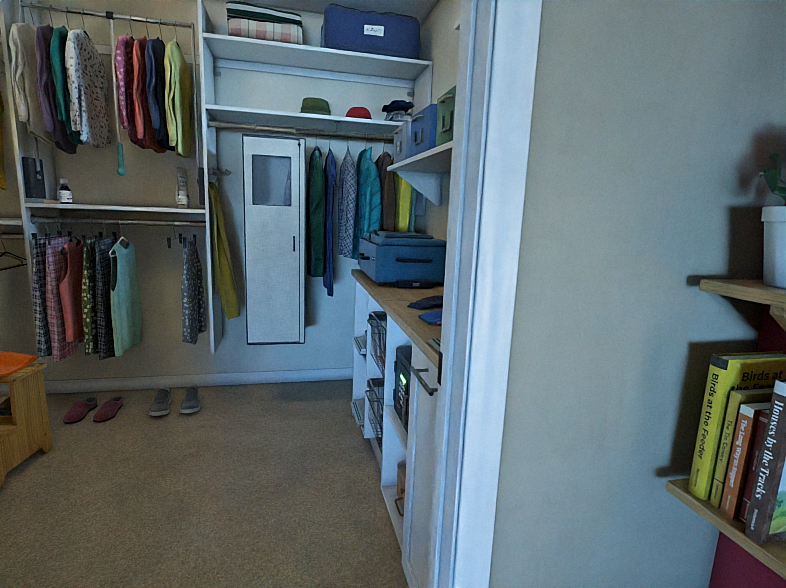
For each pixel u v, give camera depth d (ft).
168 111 7.535
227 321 9.981
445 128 5.272
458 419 2.385
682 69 2.260
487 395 2.310
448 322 2.453
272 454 7.434
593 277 2.371
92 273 7.956
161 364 9.825
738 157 2.442
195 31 8.785
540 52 2.072
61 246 8.114
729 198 2.480
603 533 2.735
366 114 9.083
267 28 8.074
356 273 7.890
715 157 2.407
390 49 8.515
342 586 4.892
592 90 2.168
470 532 2.462
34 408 6.879
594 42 2.124
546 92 2.115
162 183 9.156
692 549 2.947
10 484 6.378
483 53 2.061
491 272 2.193
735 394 2.261
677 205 2.408
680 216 2.426
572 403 2.495
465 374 2.301
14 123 7.422
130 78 7.759
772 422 2.037
